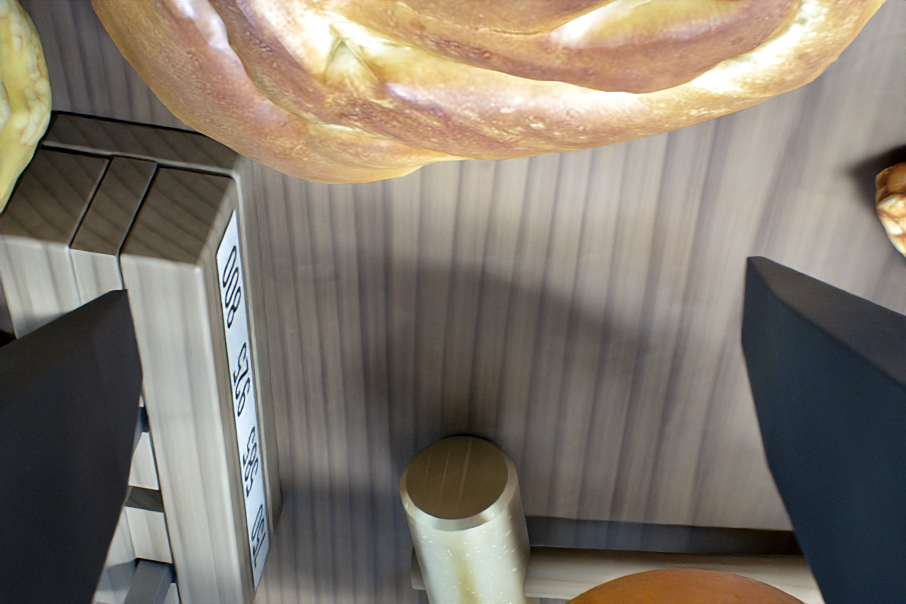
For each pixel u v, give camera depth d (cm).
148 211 33.3
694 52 25.0
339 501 44.6
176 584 41.7
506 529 40.0
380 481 43.5
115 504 14.4
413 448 42.1
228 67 27.7
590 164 33.5
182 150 34.6
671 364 37.7
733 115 31.9
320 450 42.9
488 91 26.9
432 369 39.5
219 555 40.2
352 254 37.0
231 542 39.6
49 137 34.7
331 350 39.7
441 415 40.8
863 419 12.1
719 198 33.6
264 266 37.9
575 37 25.0
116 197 33.5
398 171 30.0
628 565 41.5
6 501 12.0
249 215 35.7
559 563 41.9
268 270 38.0
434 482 40.1
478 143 27.7
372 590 47.7
